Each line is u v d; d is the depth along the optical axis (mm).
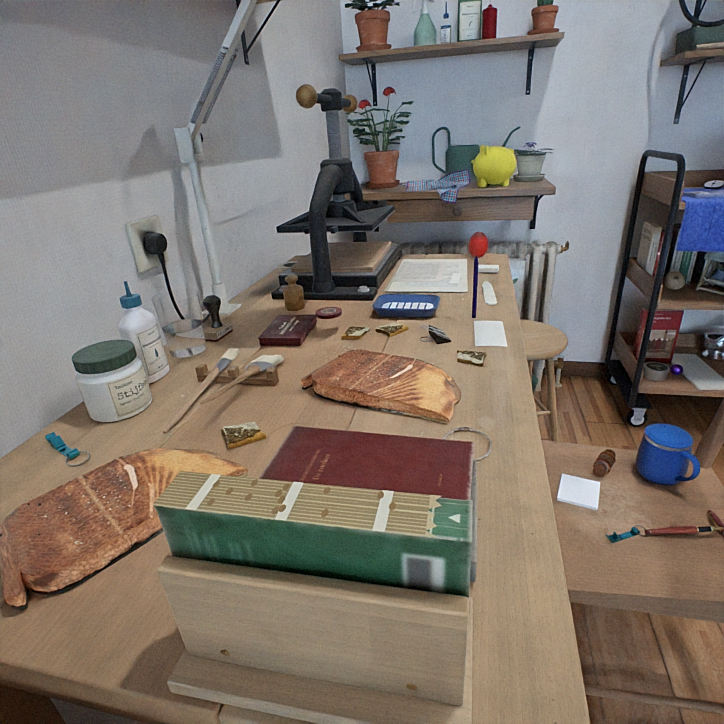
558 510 861
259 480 283
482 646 317
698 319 2015
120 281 756
